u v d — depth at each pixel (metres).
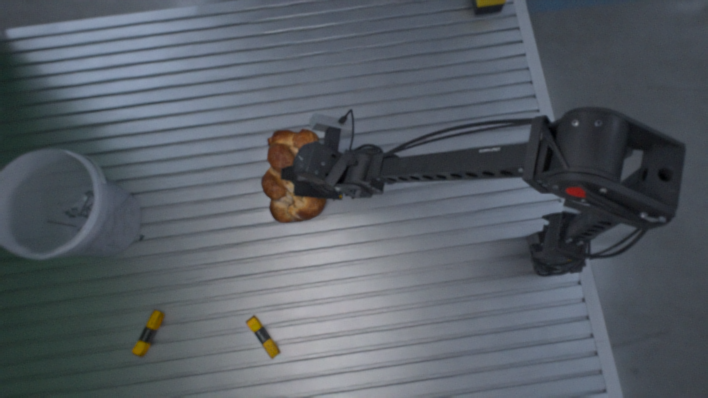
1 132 1.058
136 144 1.047
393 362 0.945
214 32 1.108
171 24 1.115
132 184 1.025
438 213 1.001
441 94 1.077
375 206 1.007
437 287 0.966
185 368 0.936
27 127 1.060
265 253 0.987
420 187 1.027
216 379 0.931
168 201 1.015
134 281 0.977
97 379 0.934
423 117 1.052
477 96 1.062
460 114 1.052
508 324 0.947
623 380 1.713
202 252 0.989
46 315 0.964
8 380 0.947
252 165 1.044
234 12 1.129
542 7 2.070
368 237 0.991
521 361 0.930
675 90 1.971
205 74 1.084
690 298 1.776
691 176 1.885
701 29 2.035
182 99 1.078
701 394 1.698
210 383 0.929
